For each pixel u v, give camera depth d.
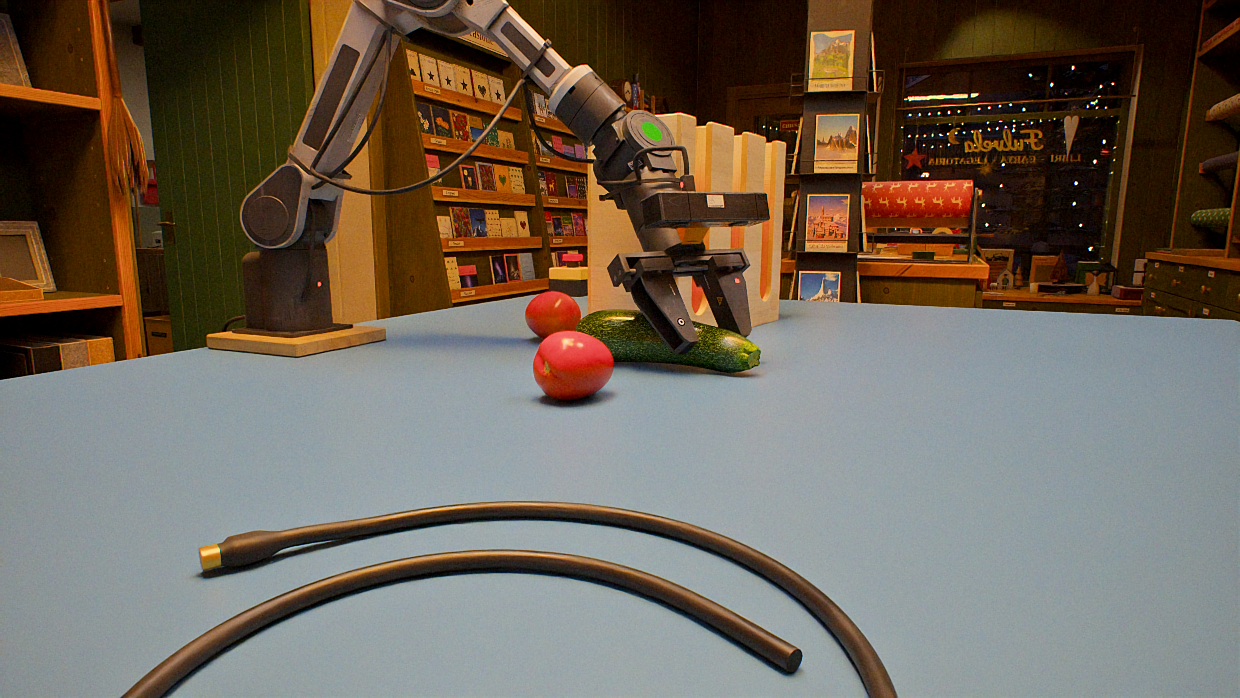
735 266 0.704
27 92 1.493
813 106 1.863
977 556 0.295
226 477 0.381
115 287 1.704
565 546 0.301
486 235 3.237
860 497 0.359
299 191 0.734
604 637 0.235
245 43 2.916
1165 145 5.058
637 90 4.741
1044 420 0.507
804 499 0.356
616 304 0.836
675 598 0.250
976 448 0.441
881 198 2.196
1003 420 0.506
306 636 0.234
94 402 0.539
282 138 2.914
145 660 0.220
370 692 0.206
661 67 5.519
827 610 0.239
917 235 2.309
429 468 0.397
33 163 1.759
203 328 3.277
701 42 6.245
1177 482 0.383
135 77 6.670
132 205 6.731
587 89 0.710
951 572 0.281
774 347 0.811
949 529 0.321
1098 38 5.119
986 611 0.252
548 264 3.634
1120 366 0.711
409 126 2.836
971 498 0.358
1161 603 0.258
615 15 4.720
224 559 0.274
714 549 0.294
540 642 0.231
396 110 2.850
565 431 0.471
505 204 3.408
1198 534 0.318
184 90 3.096
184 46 3.057
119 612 0.248
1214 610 0.254
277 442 0.443
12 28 1.682
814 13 1.826
